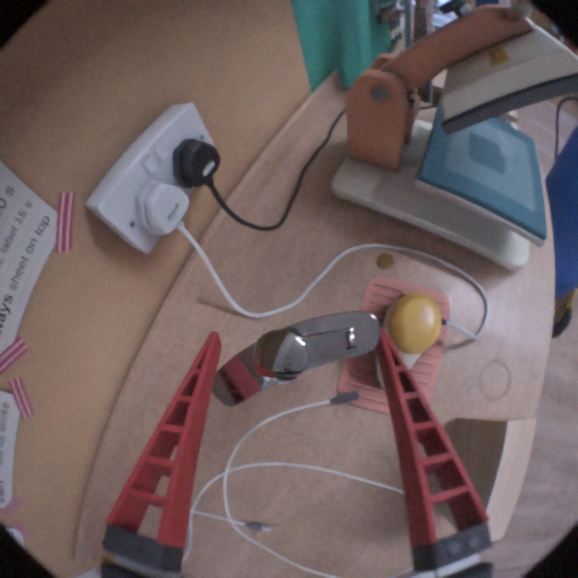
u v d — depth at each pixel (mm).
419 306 254
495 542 587
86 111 157
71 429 237
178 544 59
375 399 302
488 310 310
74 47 104
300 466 286
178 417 105
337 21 441
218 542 253
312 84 485
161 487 297
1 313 139
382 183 389
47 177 153
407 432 89
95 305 251
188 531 263
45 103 115
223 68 274
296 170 469
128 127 208
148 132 221
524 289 311
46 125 128
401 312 258
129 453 324
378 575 195
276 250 411
